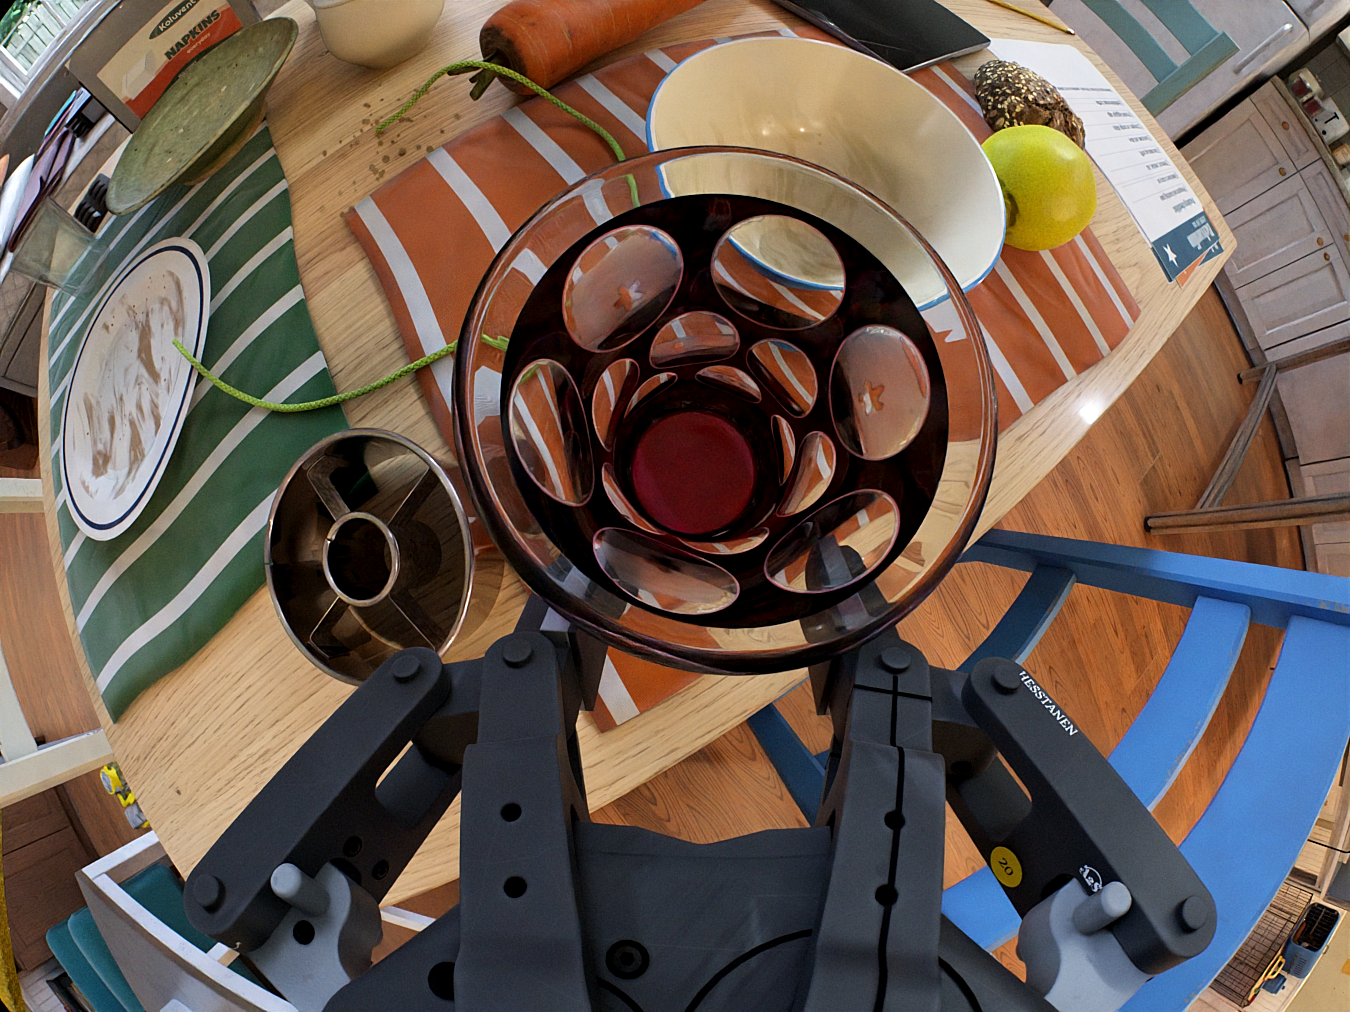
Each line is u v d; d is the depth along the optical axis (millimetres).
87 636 159
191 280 173
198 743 171
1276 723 134
